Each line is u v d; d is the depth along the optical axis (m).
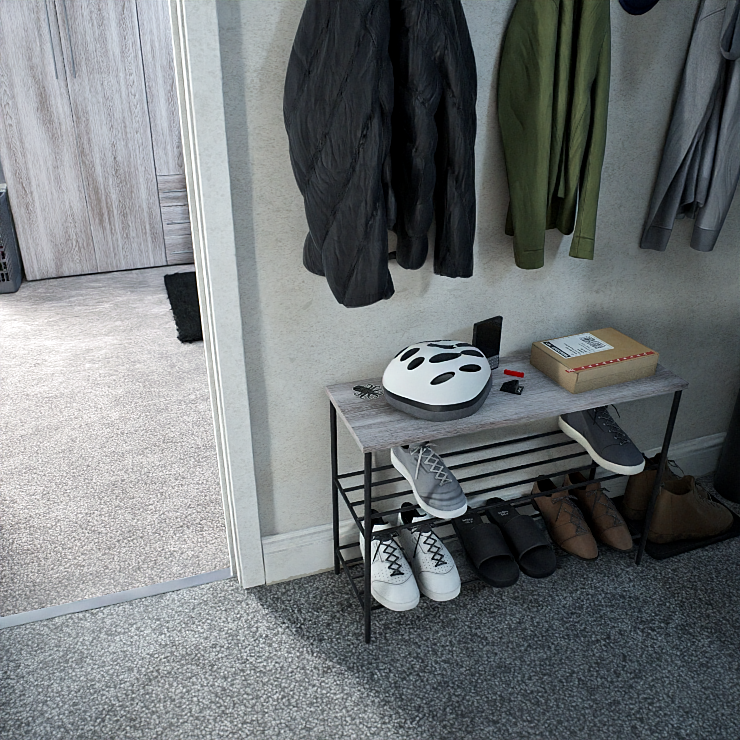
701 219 1.721
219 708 1.507
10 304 3.642
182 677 1.579
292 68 1.248
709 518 1.972
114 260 4.065
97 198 3.885
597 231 1.735
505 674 1.591
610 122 1.614
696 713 1.490
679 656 1.630
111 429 2.537
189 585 1.838
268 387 1.611
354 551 1.896
